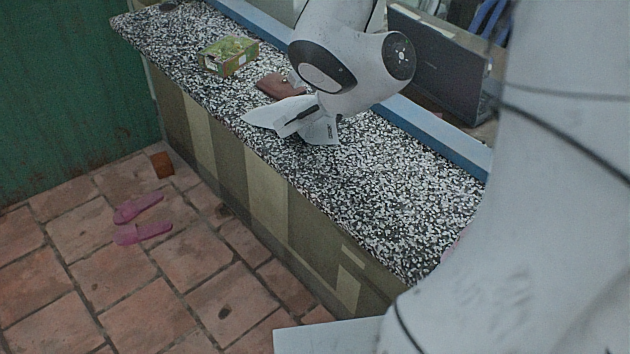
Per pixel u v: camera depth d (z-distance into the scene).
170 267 1.807
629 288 0.314
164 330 1.625
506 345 0.269
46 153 1.946
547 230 0.257
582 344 0.279
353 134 0.942
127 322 1.641
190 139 2.010
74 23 1.717
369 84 0.654
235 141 1.642
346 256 1.403
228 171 1.836
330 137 0.928
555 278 0.257
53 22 1.668
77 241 1.879
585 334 0.285
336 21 0.633
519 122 0.264
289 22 1.388
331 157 0.891
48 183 2.034
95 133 2.043
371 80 0.646
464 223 0.786
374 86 0.653
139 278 1.768
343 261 1.434
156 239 1.899
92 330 1.615
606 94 0.225
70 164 2.051
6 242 1.863
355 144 0.920
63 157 2.009
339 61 0.633
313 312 1.693
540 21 0.243
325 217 1.389
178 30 1.218
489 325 0.273
